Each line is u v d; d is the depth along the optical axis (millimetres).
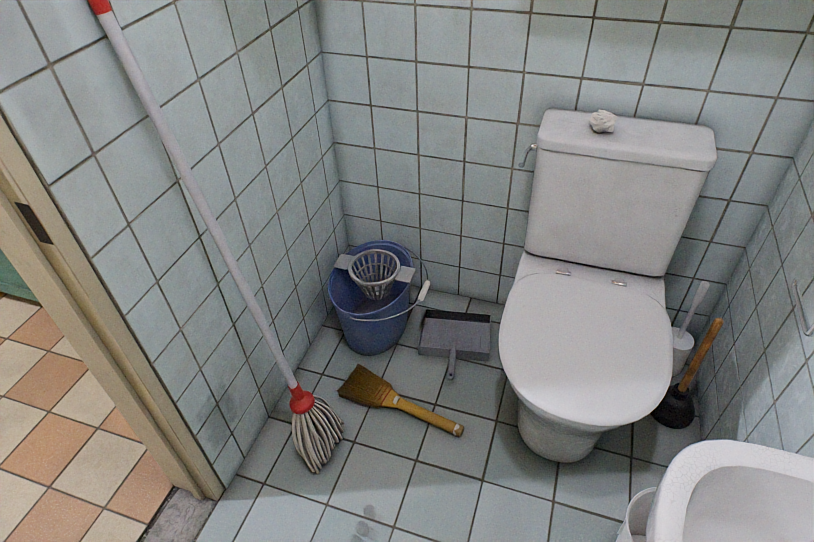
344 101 1666
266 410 1692
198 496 1509
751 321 1404
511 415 1690
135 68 891
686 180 1297
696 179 1287
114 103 916
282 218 1548
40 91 787
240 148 1287
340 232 1982
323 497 1520
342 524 1464
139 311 1069
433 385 1782
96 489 1560
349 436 1656
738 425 1352
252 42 1253
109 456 1634
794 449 1061
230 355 1423
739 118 1332
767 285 1349
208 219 1082
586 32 1313
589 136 1335
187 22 1041
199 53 1090
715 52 1253
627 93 1378
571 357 1280
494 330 1945
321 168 1728
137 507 1517
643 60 1314
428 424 1679
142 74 905
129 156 969
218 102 1176
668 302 1777
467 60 1454
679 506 640
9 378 1862
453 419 1687
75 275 916
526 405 1305
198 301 1246
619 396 1200
